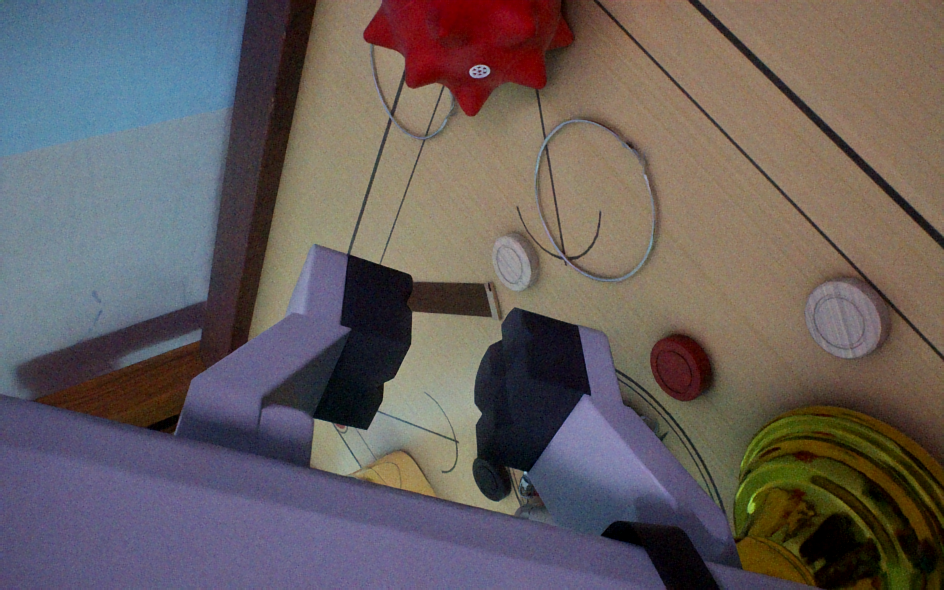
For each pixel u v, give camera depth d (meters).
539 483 0.134
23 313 0.853
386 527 0.084
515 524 0.092
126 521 0.074
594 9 0.400
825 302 0.348
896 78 0.307
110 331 0.956
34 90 0.667
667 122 0.389
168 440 0.083
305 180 0.666
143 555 0.073
